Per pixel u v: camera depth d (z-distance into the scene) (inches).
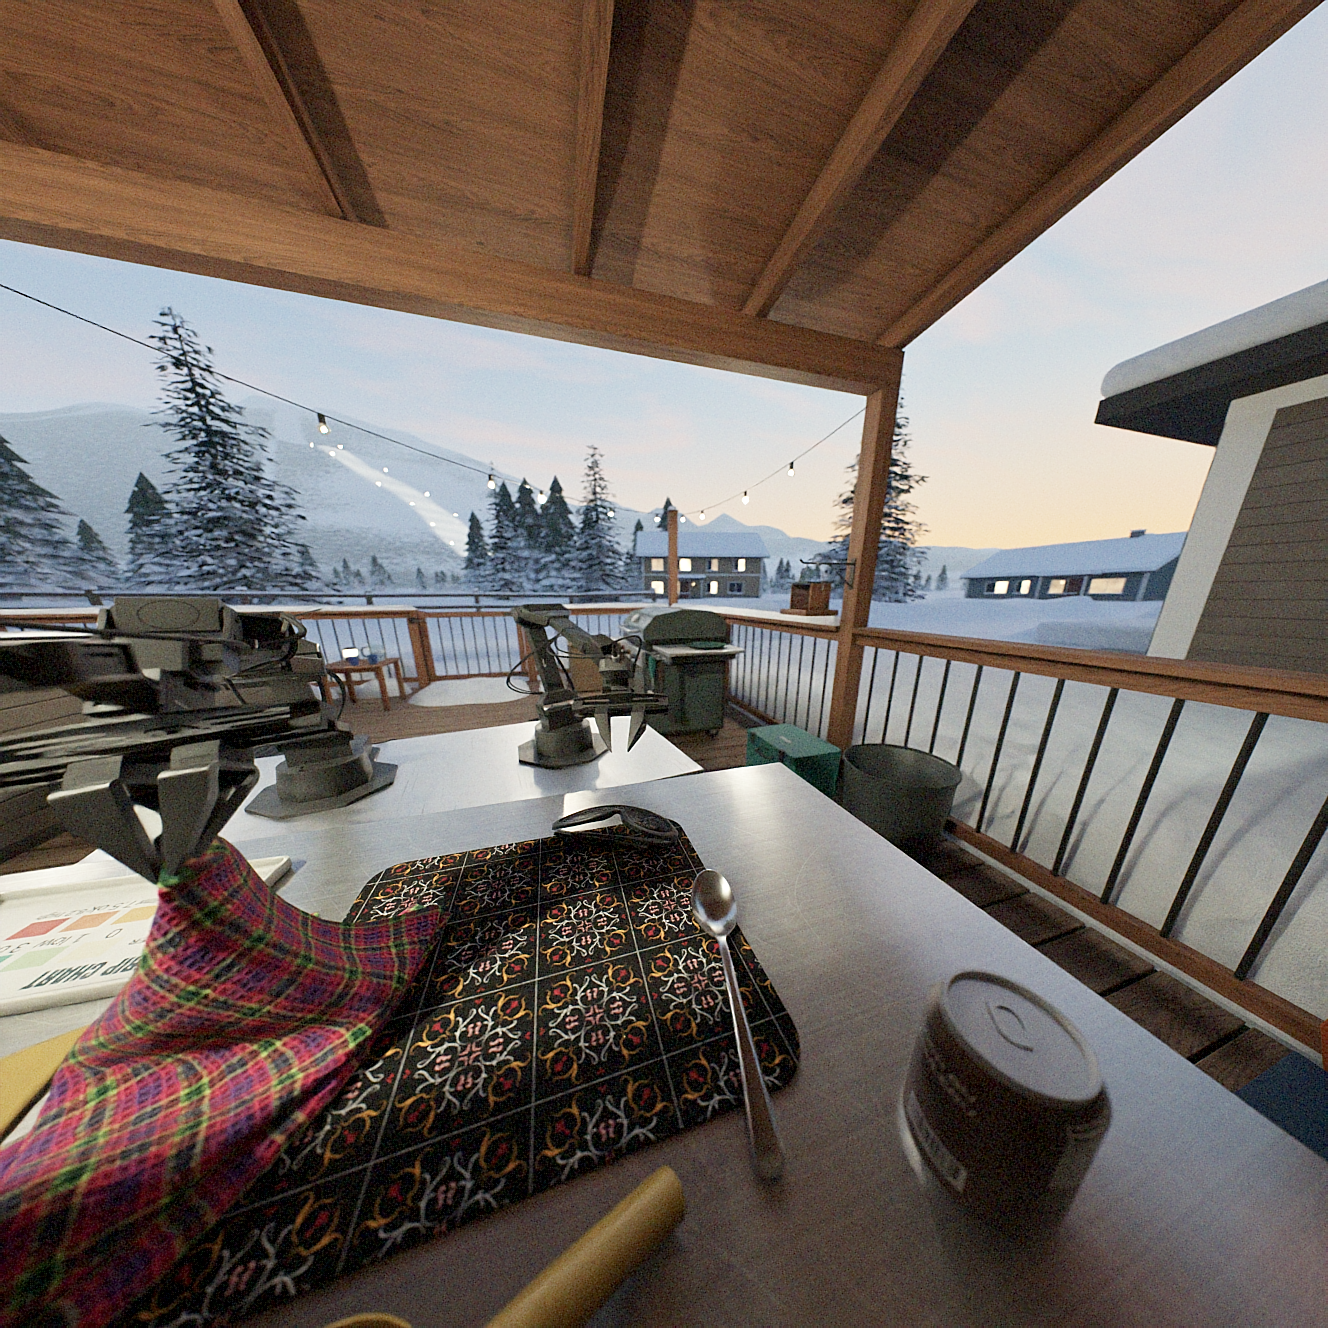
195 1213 7.01
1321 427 89.34
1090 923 46.36
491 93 33.72
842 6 29.66
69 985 11.38
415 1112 8.62
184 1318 6.17
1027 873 49.08
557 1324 5.54
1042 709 88.59
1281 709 30.85
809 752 70.55
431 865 16.44
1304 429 91.33
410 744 37.47
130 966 11.95
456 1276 6.61
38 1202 6.60
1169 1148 8.13
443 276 43.19
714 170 39.87
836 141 37.84
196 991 8.12
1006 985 7.94
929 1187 7.60
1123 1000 37.20
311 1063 9.04
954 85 34.20
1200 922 39.93
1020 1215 6.61
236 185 39.76
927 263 50.87
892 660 152.79
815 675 125.10
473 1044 9.92
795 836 18.54
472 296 44.35
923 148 38.63
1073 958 41.47
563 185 40.74
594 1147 8.08
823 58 32.32
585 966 11.99
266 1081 8.77
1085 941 43.49
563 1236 7.02
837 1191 7.55
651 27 30.37
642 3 29.20
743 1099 8.84
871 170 40.33
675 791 22.75
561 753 33.90
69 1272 6.21
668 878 15.68
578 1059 9.60
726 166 39.56
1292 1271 6.66
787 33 30.90
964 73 33.48
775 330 54.93
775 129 36.78
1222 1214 7.27
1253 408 97.53
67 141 35.92
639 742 37.95
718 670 98.15
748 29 30.63
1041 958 12.35
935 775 58.07
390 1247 6.84
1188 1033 34.41
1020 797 56.50
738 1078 9.22
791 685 115.77
